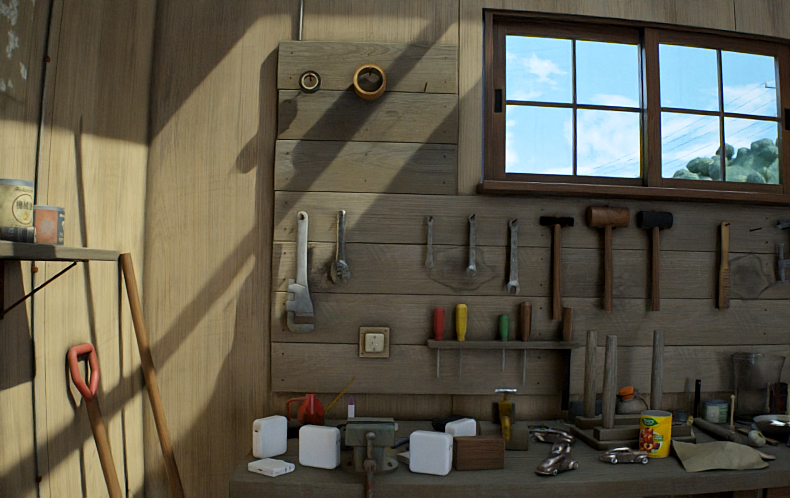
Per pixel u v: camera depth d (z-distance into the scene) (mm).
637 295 2024
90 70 1519
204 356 1982
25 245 868
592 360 1810
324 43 1987
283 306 1974
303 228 1937
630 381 2020
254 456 1544
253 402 1987
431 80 2001
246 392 1987
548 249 2012
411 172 1995
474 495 1393
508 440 1610
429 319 1994
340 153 1986
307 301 1921
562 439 1712
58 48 1341
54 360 1378
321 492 1378
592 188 1932
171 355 1978
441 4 2023
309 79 1984
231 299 1987
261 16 1998
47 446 1332
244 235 1991
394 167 1993
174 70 1985
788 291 2049
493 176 2088
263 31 1998
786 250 2050
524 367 1967
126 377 1835
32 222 1013
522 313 1964
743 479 1422
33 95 1245
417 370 1990
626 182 2110
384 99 1993
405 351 1989
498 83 2091
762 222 2047
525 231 2010
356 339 1983
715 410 1929
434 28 2021
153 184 1980
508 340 1998
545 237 2012
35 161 1273
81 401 1519
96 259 1127
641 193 1939
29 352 1263
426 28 2020
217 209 1988
